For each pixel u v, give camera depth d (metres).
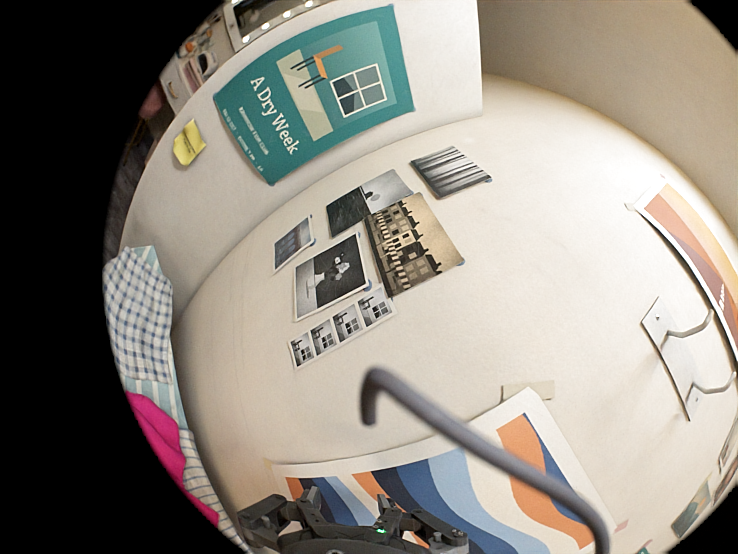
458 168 0.330
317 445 0.142
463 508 0.104
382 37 0.196
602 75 0.397
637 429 0.119
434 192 0.310
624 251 0.231
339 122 0.305
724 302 0.143
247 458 0.101
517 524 0.085
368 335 0.210
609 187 0.296
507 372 0.181
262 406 0.159
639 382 0.148
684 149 0.296
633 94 0.349
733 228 0.209
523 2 0.324
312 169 0.355
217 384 0.161
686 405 0.104
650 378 0.146
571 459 0.122
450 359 0.192
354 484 0.119
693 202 0.275
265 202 0.329
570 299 0.209
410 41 0.229
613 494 0.079
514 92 0.607
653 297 0.192
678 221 0.238
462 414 0.164
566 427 0.144
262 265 0.282
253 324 0.224
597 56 0.346
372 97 0.300
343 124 0.313
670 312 0.177
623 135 0.425
